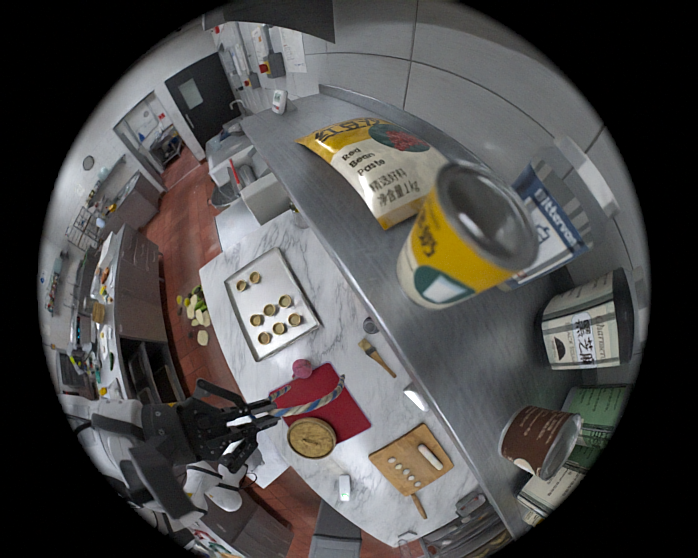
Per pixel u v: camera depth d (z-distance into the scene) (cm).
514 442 8.8
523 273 11.9
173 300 163.6
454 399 13.4
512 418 11.4
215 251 179.7
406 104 22.7
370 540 65.9
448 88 14.0
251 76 55.7
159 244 193.3
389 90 22.5
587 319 6.4
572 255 6.4
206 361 142.8
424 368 14.6
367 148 18.2
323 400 21.6
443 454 47.5
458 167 8.5
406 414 56.7
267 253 76.8
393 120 27.0
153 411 8.6
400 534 30.2
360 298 18.2
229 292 72.3
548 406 10.8
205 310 154.9
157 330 124.7
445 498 38.4
